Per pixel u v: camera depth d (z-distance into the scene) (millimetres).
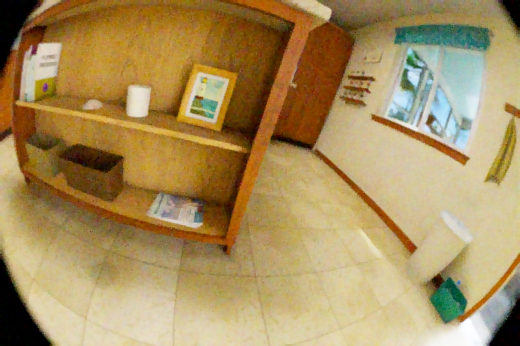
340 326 434
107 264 352
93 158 479
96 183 412
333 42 2069
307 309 499
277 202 1141
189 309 379
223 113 481
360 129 1934
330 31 1980
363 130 1882
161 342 233
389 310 500
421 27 939
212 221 630
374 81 1758
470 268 431
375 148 1665
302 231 944
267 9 279
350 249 899
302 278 641
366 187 1690
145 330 242
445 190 847
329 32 1985
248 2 263
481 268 337
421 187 1072
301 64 2180
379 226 1254
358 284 655
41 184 268
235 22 423
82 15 189
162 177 617
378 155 1610
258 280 579
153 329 259
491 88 399
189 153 600
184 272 497
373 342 346
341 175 2113
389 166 1450
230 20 416
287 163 1900
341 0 1514
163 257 510
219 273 552
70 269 223
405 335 340
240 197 494
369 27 1807
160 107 498
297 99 2413
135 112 386
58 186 337
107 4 213
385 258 878
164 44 402
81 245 330
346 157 2103
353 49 2188
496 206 378
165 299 372
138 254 464
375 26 1683
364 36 1929
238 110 568
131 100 364
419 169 1121
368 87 1801
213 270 554
